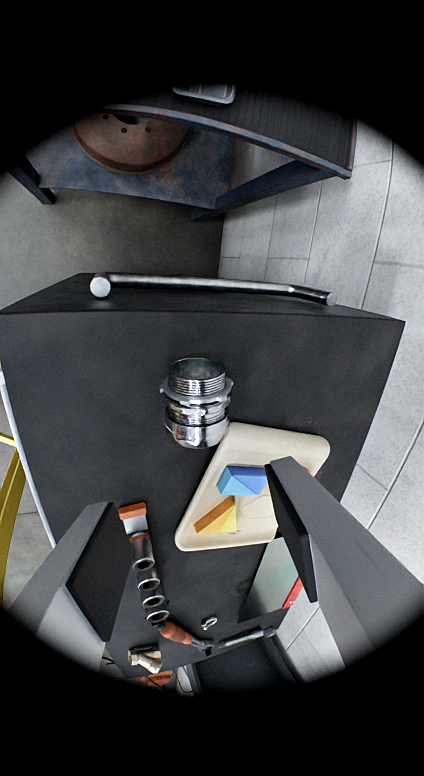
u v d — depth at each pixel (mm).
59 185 646
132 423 253
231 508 317
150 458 278
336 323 294
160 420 263
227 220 1078
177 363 228
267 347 273
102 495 275
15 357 191
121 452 262
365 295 521
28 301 231
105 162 635
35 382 205
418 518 433
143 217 994
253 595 496
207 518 324
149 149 620
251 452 300
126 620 400
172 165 727
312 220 636
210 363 236
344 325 300
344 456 416
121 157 613
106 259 1011
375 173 456
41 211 856
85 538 65
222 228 1121
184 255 1113
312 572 53
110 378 227
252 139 332
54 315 190
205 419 212
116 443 255
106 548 69
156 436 269
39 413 216
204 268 1167
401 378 463
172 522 332
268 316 259
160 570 368
